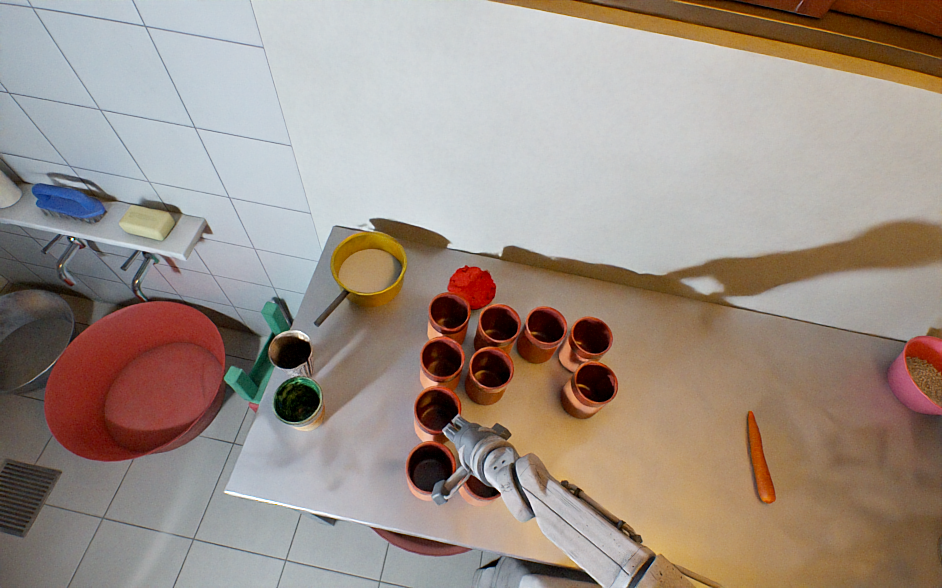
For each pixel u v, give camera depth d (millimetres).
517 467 507
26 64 849
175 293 1602
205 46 749
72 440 1396
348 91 773
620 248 978
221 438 1593
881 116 638
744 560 798
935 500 875
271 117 852
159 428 1588
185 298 1622
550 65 670
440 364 930
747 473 874
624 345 991
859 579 795
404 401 893
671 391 947
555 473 848
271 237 1192
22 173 1154
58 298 1671
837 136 676
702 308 1055
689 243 925
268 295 1478
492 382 920
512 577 1152
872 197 752
